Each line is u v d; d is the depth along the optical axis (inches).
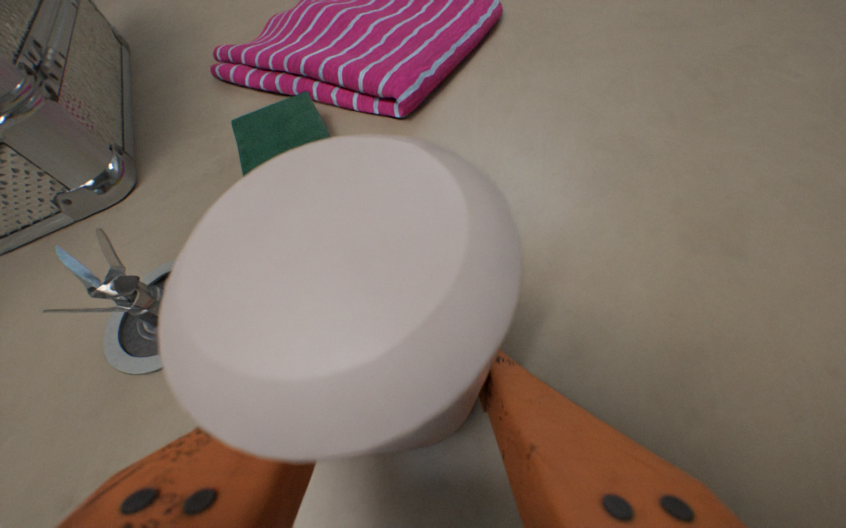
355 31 10.92
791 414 4.60
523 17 11.80
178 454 2.53
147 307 6.31
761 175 6.77
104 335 6.89
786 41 8.94
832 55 8.38
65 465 5.68
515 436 3.00
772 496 4.18
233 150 10.00
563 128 8.39
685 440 4.61
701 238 6.21
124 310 5.77
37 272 8.38
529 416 3.09
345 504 4.79
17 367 6.92
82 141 8.40
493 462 4.80
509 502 4.53
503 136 8.56
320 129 8.32
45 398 6.43
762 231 6.11
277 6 15.95
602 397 5.05
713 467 4.41
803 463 4.30
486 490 4.64
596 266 6.22
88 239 8.78
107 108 10.49
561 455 2.60
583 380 5.21
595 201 7.03
